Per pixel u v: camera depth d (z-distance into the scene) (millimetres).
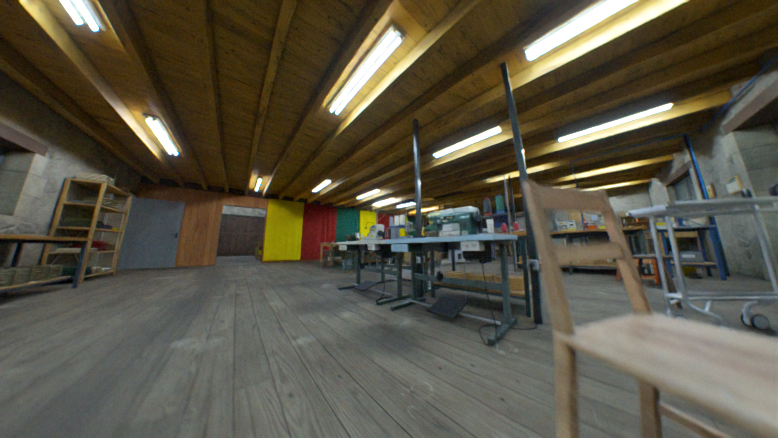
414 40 1870
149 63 1825
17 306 1608
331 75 2059
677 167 4026
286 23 1495
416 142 2803
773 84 1730
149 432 558
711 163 2914
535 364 956
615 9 1449
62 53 1521
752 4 1317
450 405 725
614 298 1946
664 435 529
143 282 2967
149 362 924
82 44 1616
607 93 2435
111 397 679
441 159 4598
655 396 466
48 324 1274
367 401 752
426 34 1809
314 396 771
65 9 1341
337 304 2137
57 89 2048
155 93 2089
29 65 1720
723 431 517
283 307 1973
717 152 2732
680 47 1627
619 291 2196
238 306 1942
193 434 567
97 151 3326
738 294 1081
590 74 2139
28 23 1267
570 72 2191
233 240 10966
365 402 747
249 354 1067
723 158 2634
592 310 1655
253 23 1621
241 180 5825
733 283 2181
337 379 887
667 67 2023
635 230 3190
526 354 1055
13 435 499
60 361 870
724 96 2296
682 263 2702
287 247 7605
